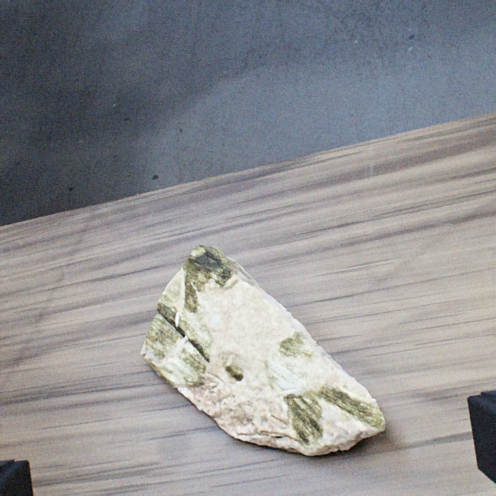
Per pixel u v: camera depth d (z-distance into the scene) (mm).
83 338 274
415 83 1477
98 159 1630
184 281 248
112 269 289
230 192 294
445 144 275
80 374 265
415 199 265
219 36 1755
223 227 284
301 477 219
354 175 280
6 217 1610
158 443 240
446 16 1562
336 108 1502
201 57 1729
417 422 219
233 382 235
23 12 2086
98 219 307
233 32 1747
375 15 1631
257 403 227
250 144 1516
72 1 2042
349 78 1541
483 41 1487
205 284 244
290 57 1635
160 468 235
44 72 1885
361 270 255
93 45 1889
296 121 1515
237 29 1749
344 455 219
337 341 242
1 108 1851
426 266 248
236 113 1583
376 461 216
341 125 1471
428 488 207
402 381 227
